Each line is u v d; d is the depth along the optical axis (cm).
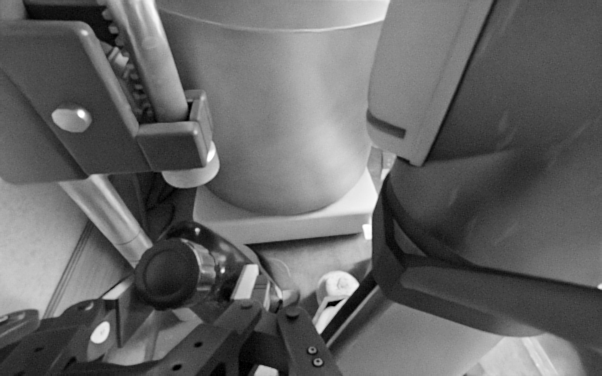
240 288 13.0
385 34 6.4
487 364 38.9
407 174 9.4
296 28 19.8
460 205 7.7
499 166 6.7
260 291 13.6
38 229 31.6
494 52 5.5
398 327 12.2
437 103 6.4
